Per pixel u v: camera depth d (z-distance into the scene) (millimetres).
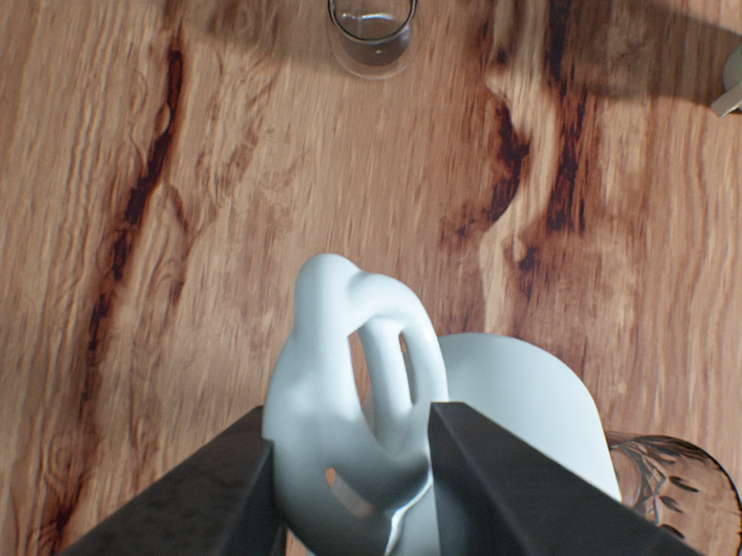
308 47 493
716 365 446
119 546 54
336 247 473
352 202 476
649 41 477
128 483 462
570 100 475
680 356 449
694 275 455
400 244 470
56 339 478
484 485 69
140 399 469
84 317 478
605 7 482
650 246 459
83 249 485
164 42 500
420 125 480
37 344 478
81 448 467
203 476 73
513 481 70
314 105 487
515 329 458
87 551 53
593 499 64
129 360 472
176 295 476
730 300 451
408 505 114
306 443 89
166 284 477
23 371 476
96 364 474
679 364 448
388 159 478
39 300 482
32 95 502
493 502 65
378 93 485
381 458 98
